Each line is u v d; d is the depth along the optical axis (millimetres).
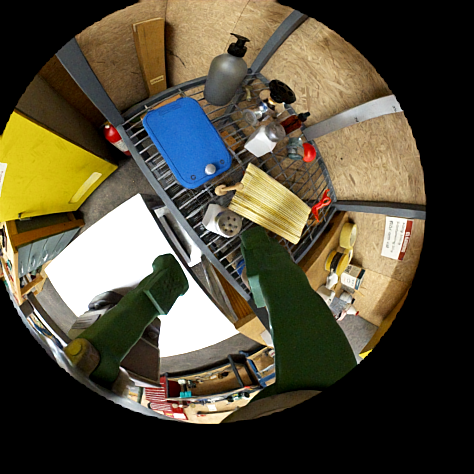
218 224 193
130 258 263
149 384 70
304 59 134
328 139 287
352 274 313
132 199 258
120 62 363
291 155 289
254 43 187
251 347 1447
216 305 318
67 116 327
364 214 266
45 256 494
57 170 377
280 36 95
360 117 114
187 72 573
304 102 270
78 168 531
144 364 123
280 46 143
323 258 325
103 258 249
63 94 238
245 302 376
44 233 418
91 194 959
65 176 468
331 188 371
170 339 290
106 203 997
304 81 205
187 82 259
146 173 261
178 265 91
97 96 121
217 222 193
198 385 971
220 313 311
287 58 172
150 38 230
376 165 153
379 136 96
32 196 267
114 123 222
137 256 266
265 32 115
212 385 925
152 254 272
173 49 420
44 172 290
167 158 251
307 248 353
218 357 1344
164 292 69
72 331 89
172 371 1221
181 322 293
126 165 1014
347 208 322
